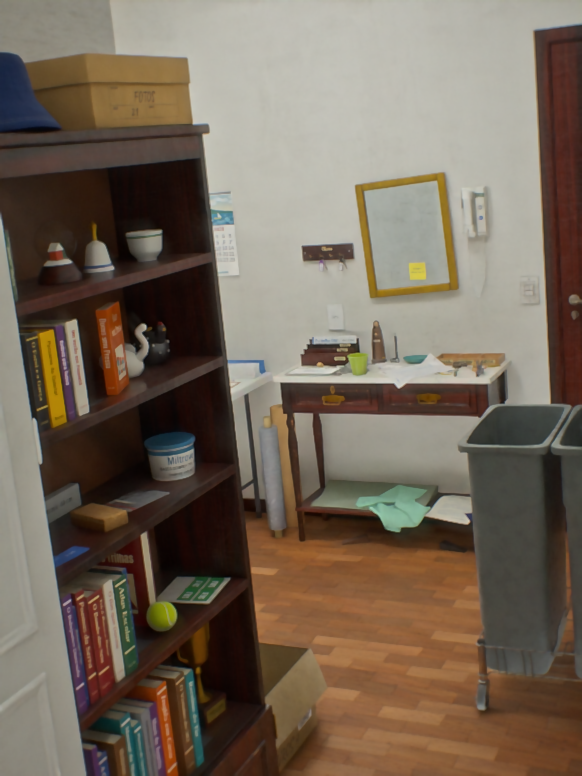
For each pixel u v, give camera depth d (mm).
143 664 2221
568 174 4499
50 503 2256
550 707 3417
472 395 4520
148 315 2558
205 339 2507
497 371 4552
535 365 4749
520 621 3361
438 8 4561
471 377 4483
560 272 4610
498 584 3358
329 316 5105
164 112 2248
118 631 2154
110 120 2085
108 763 2156
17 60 1876
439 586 4411
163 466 2459
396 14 4642
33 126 1846
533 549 3286
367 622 4148
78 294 1998
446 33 4572
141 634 2363
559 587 3526
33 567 1620
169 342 2551
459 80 4596
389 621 4138
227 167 5156
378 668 3780
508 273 4703
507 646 3402
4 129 1818
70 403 2001
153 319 2555
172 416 2597
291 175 5026
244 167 5118
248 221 5176
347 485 5152
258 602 4430
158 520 2252
